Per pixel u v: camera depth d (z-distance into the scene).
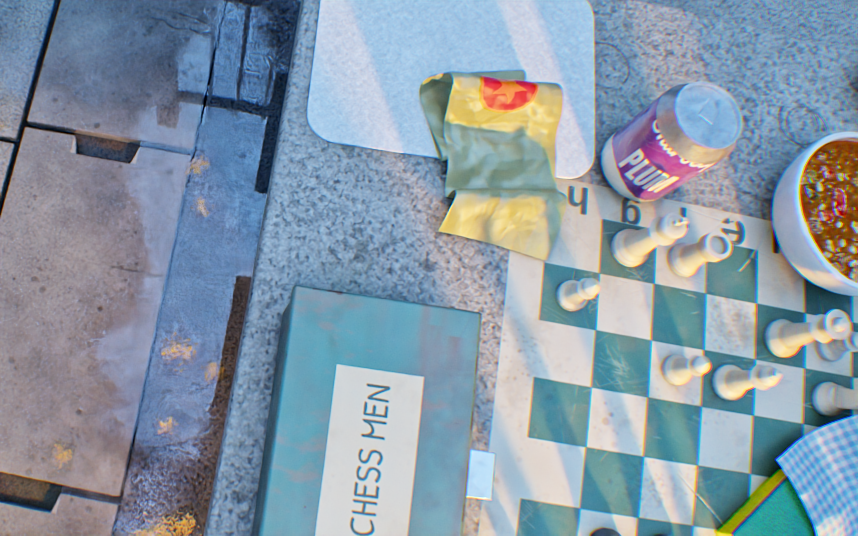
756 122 0.659
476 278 0.624
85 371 1.323
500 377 0.603
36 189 1.407
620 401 0.597
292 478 0.514
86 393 1.314
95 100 1.451
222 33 1.486
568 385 0.601
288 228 0.636
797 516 0.549
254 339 0.612
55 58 1.474
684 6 1.018
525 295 0.620
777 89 0.668
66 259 1.374
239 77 1.462
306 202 0.641
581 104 0.660
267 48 1.478
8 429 1.299
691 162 0.544
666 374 0.597
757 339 0.609
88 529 1.257
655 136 0.555
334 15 0.682
